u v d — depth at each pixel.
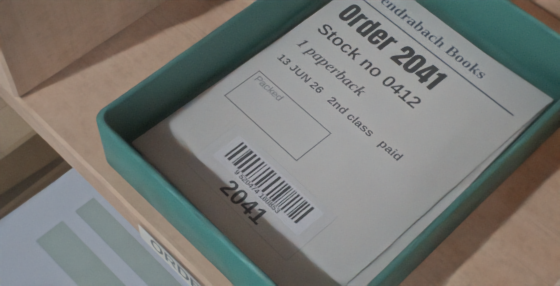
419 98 0.374
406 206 0.344
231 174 0.348
